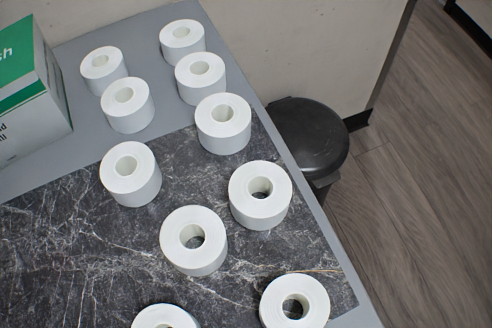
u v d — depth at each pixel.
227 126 0.391
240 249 0.367
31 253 0.356
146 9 0.557
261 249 0.368
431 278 1.063
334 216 1.172
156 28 0.530
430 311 1.010
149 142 0.427
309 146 0.842
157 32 0.525
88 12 0.505
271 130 0.438
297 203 0.392
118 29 0.532
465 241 1.121
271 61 0.821
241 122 0.394
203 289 0.347
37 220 0.376
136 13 0.554
